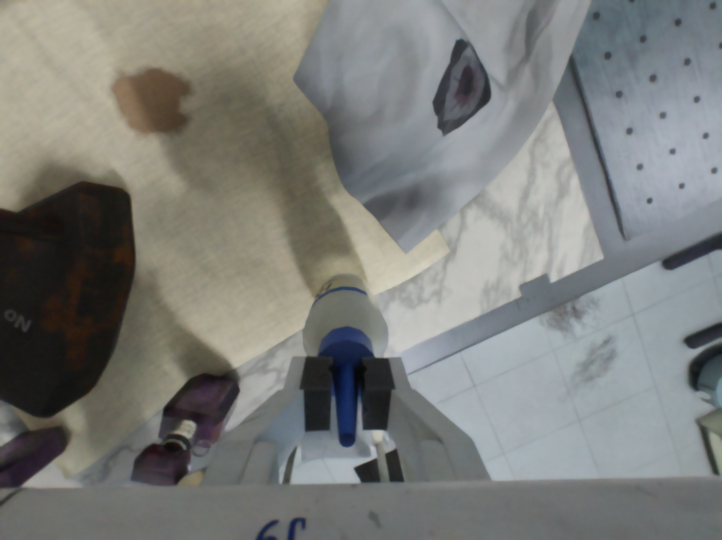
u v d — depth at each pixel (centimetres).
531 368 121.7
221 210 18.8
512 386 122.6
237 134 18.2
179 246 19.1
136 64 17.3
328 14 12.3
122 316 19.4
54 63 17.1
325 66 14.6
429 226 19.0
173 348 20.1
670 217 21.2
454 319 20.7
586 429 127.3
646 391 125.7
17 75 17.1
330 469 124.9
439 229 19.7
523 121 17.7
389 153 15.3
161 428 16.0
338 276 18.0
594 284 22.0
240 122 18.1
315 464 124.2
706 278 118.9
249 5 17.1
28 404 16.6
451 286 20.3
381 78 14.1
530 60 16.2
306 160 18.6
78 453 20.9
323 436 94.4
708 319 121.8
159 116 17.8
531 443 127.2
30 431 19.9
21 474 17.3
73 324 16.1
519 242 20.0
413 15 11.3
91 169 18.1
